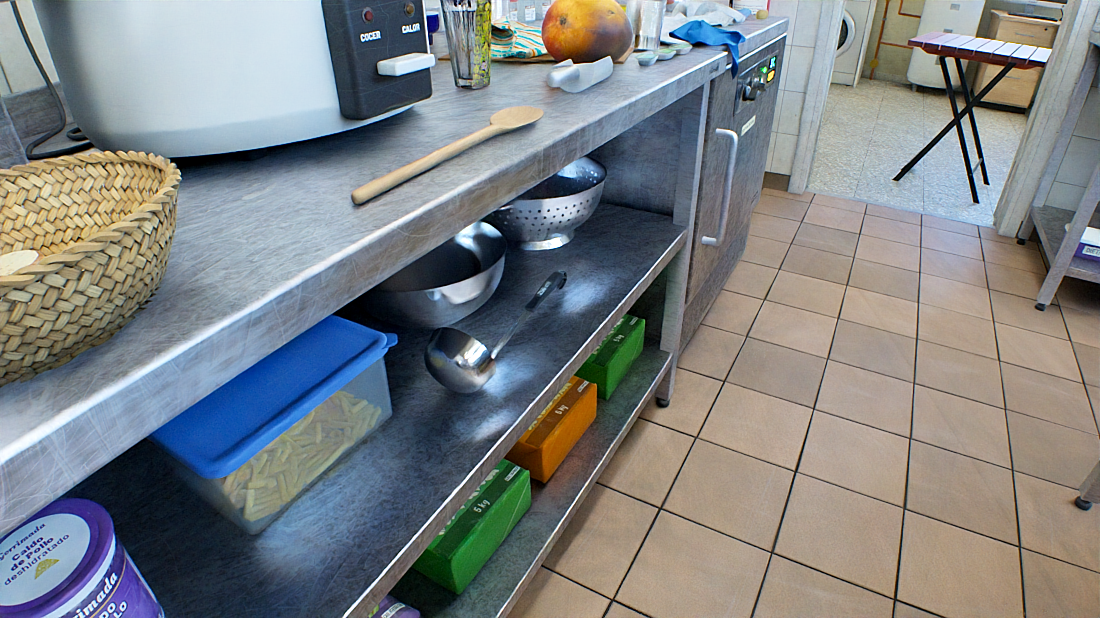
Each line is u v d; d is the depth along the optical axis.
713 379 1.679
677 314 1.402
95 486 0.669
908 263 2.264
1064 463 1.371
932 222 2.599
